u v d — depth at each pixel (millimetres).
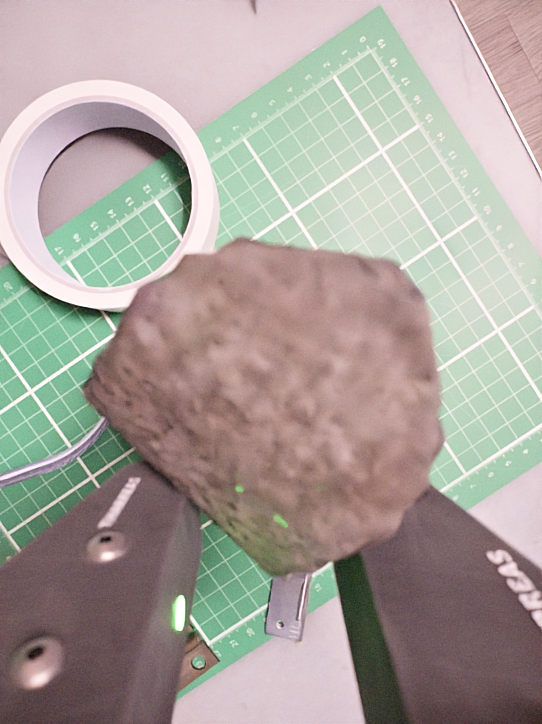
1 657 59
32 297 227
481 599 67
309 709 243
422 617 64
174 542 80
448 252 226
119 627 63
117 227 225
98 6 223
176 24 223
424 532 81
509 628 62
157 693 66
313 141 223
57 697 54
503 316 228
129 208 225
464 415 231
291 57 224
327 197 225
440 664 57
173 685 77
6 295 227
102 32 223
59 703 53
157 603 67
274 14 223
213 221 209
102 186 228
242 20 223
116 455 232
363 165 224
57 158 227
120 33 224
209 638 237
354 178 224
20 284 227
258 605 236
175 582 80
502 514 237
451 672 56
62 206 228
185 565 90
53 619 64
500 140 227
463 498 233
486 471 232
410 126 223
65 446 231
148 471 101
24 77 225
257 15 223
